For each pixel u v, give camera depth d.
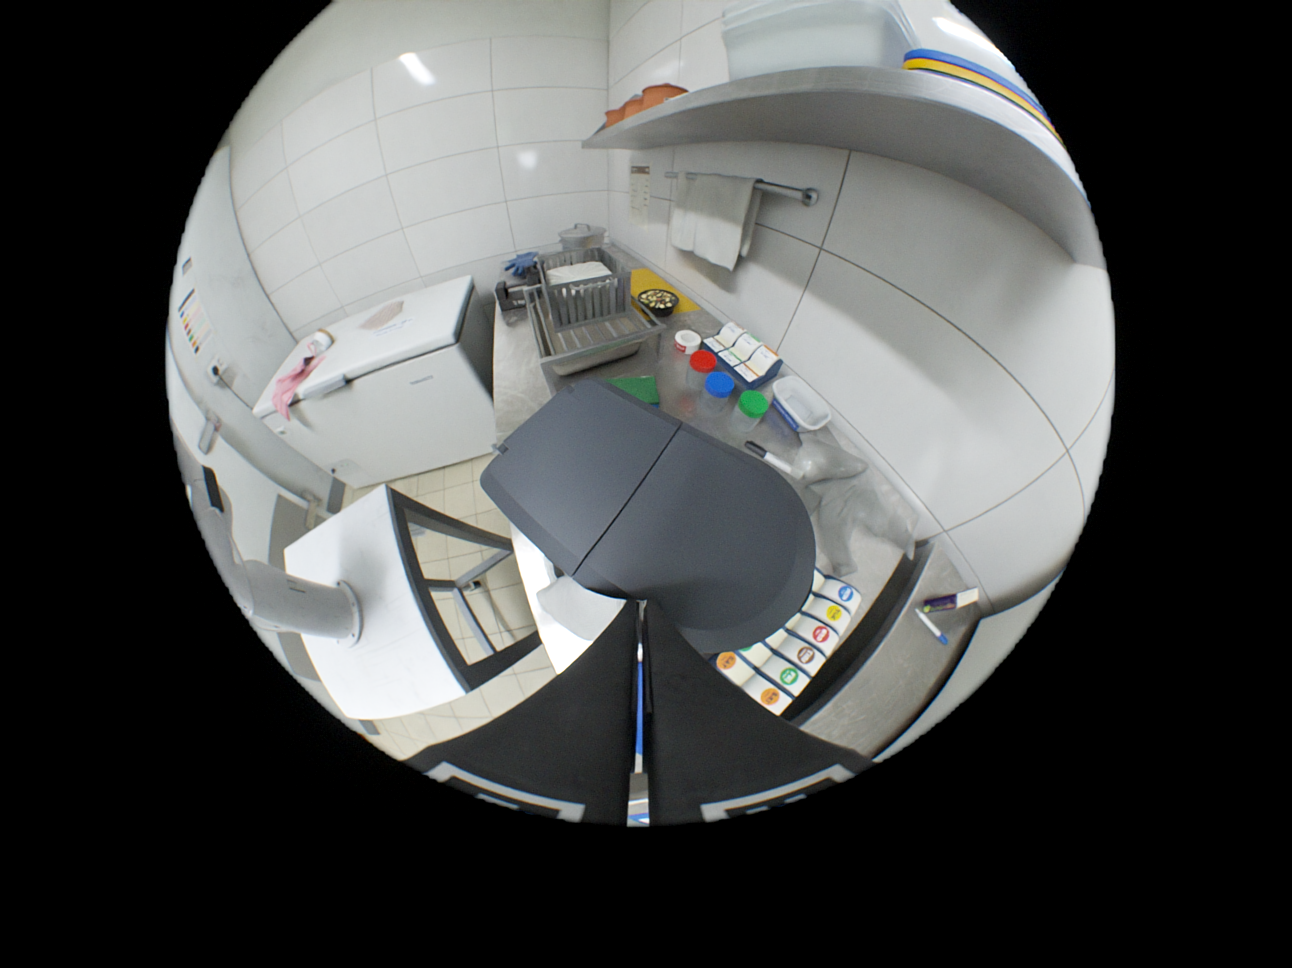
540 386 0.520
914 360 0.274
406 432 0.821
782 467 0.374
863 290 0.336
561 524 0.112
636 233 1.101
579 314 0.491
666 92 0.382
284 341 0.580
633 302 0.814
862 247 0.312
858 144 0.209
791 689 0.090
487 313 1.383
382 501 0.258
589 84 0.785
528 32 0.478
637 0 0.364
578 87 0.779
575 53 0.640
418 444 0.894
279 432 0.388
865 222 0.289
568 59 0.653
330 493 0.683
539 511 0.116
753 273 0.576
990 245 0.116
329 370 0.513
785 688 0.098
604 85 0.812
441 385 0.793
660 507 0.122
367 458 0.766
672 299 0.754
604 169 1.146
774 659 0.133
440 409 0.853
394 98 0.413
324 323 0.786
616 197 1.174
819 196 0.346
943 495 0.218
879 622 0.154
